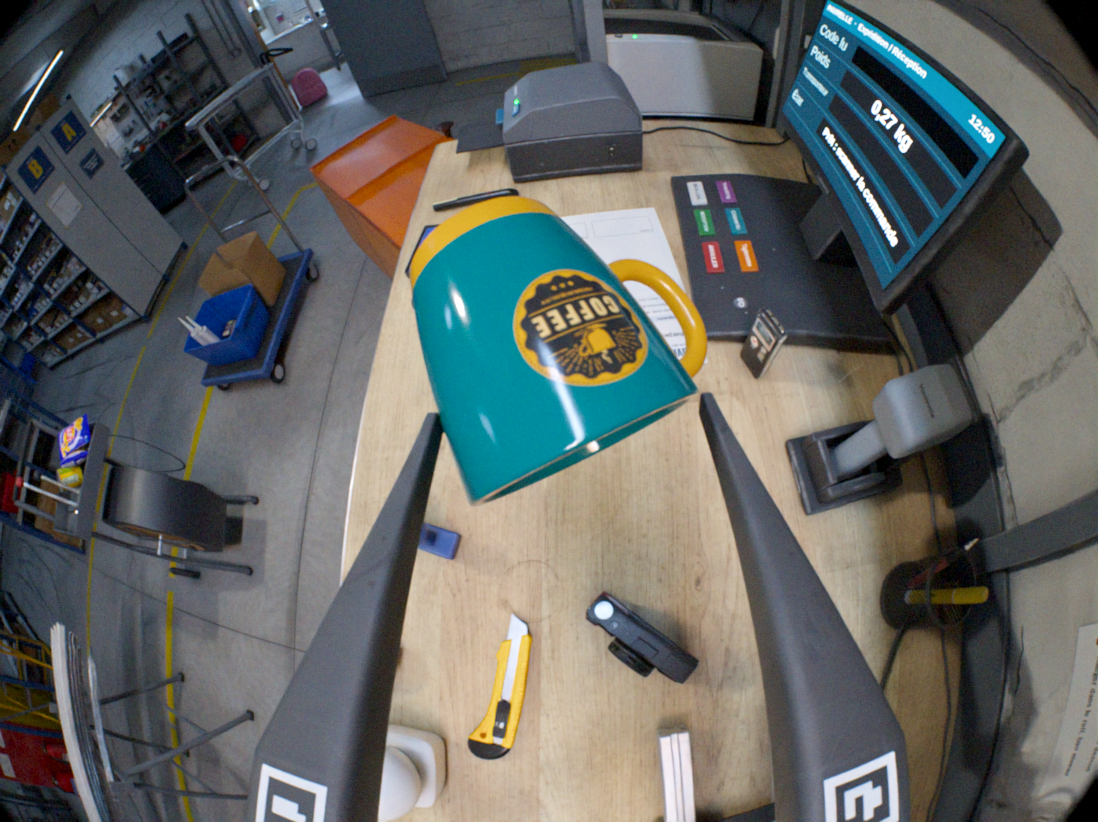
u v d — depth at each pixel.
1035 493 0.223
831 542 0.397
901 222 0.290
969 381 0.343
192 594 1.416
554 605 0.423
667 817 0.285
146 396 1.982
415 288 0.144
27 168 0.748
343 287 1.946
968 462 0.343
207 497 1.196
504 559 0.450
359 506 0.498
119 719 1.143
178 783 1.005
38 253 1.423
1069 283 0.144
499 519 0.469
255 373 1.608
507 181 0.705
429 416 0.138
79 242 1.484
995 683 0.206
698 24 0.747
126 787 0.436
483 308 0.121
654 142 0.707
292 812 0.050
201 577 1.444
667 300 0.180
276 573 1.411
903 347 0.469
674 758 0.318
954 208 0.212
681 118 0.806
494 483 0.118
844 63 0.302
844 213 0.386
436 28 2.569
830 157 0.391
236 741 1.128
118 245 1.871
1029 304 0.218
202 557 1.482
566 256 0.127
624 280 0.176
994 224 0.244
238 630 1.331
